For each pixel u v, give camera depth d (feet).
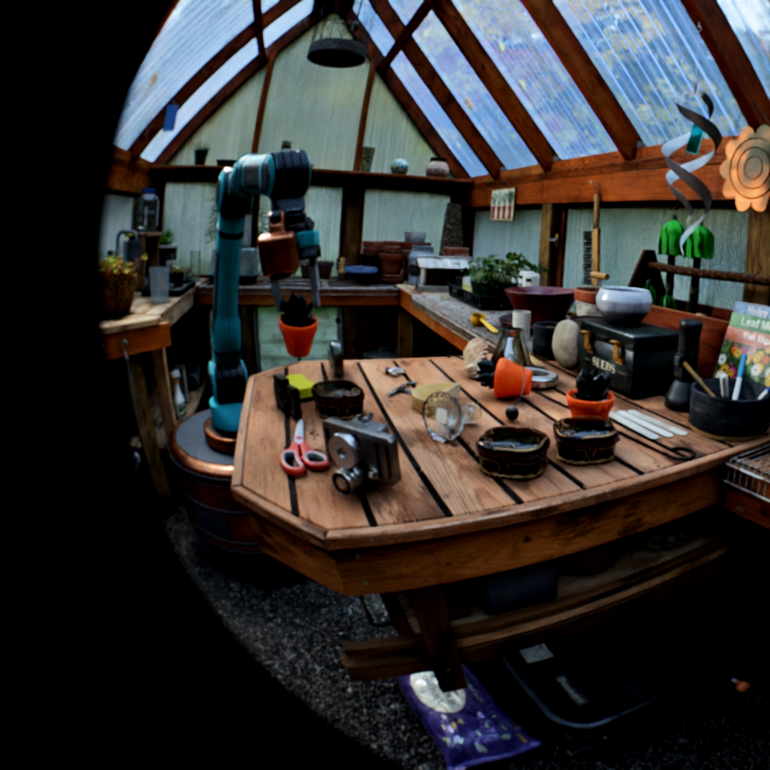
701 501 2.560
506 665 2.676
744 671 3.464
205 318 6.609
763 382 3.430
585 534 2.081
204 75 5.021
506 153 8.747
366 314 9.439
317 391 2.280
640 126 5.929
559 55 5.237
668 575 2.599
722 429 2.739
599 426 2.414
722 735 2.626
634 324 3.766
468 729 2.149
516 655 2.889
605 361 3.621
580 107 6.301
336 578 1.351
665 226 5.040
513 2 5.446
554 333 4.135
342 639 2.953
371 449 1.685
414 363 3.671
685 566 2.685
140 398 3.170
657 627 3.368
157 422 4.080
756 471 2.454
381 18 7.073
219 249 3.149
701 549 2.772
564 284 7.472
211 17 4.014
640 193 5.805
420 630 1.607
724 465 2.644
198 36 4.079
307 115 8.024
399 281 8.601
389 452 1.678
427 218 10.101
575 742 2.087
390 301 8.134
